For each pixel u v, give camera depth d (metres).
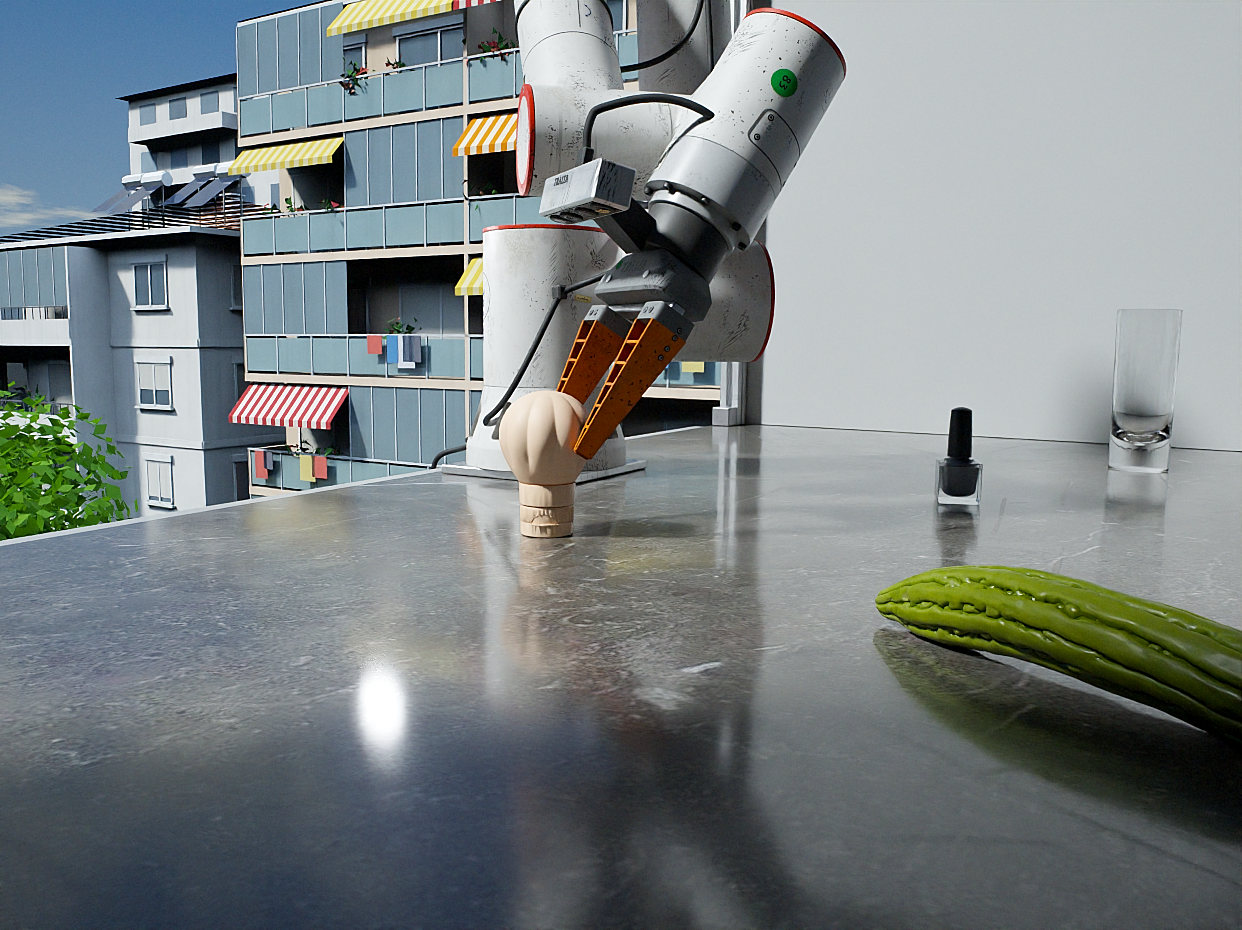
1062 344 1.270
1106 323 1.242
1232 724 0.295
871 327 1.389
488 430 0.886
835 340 1.416
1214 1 1.140
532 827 0.253
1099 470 0.989
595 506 0.745
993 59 1.269
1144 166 1.199
